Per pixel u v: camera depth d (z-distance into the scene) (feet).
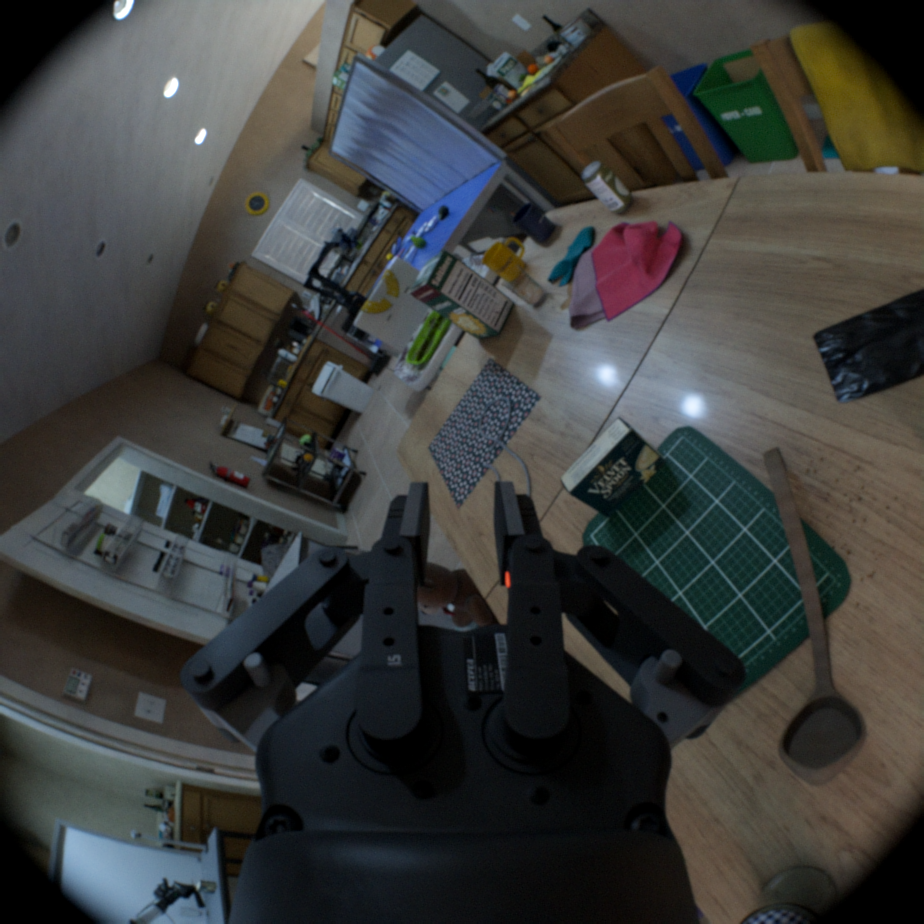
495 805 0.178
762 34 2.655
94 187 5.169
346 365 15.866
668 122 4.663
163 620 4.168
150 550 5.473
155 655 4.370
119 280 8.353
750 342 1.427
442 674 0.263
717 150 4.617
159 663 4.309
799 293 1.269
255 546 11.616
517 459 2.421
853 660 0.740
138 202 7.419
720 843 0.753
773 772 0.768
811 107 3.237
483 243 12.616
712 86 3.797
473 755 0.208
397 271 5.185
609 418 1.966
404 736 0.196
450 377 3.744
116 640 4.088
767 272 1.430
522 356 2.874
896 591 0.705
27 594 3.446
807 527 1.016
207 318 14.733
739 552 1.189
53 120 2.885
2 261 3.430
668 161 5.685
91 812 5.131
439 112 4.951
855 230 1.056
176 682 4.248
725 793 0.844
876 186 0.954
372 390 15.271
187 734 3.692
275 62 10.585
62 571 3.558
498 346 3.234
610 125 2.369
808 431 1.117
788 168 3.769
